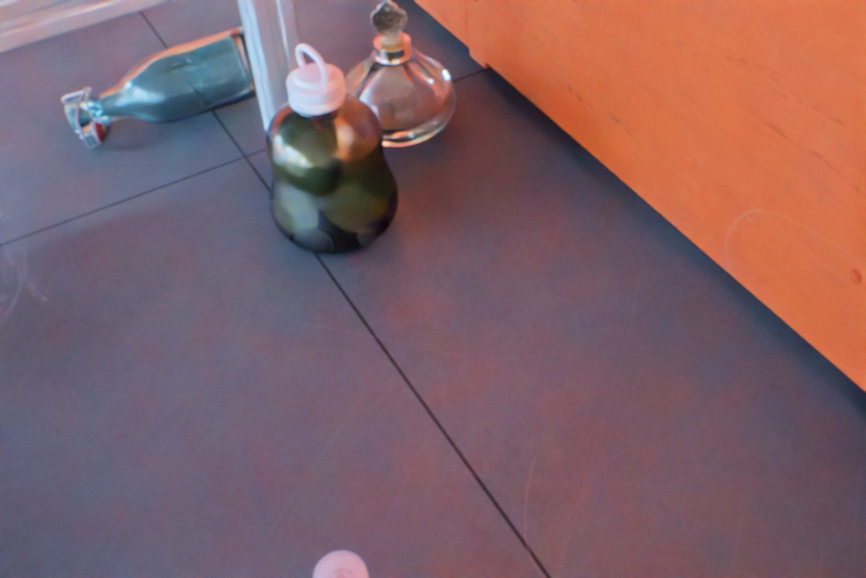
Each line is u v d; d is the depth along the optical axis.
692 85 0.690
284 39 0.784
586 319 0.727
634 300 0.739
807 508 0.608
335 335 0.727
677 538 0.597
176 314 0.749
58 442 0.668
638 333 0.715
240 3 0.775
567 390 0.681
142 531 0.617
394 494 0.628
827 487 0.618
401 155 0.877
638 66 0.738
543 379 0.689
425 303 0.746
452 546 0.600
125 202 0.847
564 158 0.864
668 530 0.601
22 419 0.684
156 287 0.771
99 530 0.618
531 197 0.828
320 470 0.643
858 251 0.610
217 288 0.767
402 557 0.596
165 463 0.652
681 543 0.595
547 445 0.649
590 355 0.703
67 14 0.684
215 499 0.631
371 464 0.645
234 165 0.877
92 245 0.809
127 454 0.659
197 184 0.860
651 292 0.744
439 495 0.626
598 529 0.604
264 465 0.648
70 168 0.884
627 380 0.685
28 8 0.667
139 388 0.699
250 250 0.797
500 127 0.900
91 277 0.782
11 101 0.964
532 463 0.640
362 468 0.643
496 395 0.681
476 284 0.758
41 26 0.679
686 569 0.582
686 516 0.608
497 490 0.627
